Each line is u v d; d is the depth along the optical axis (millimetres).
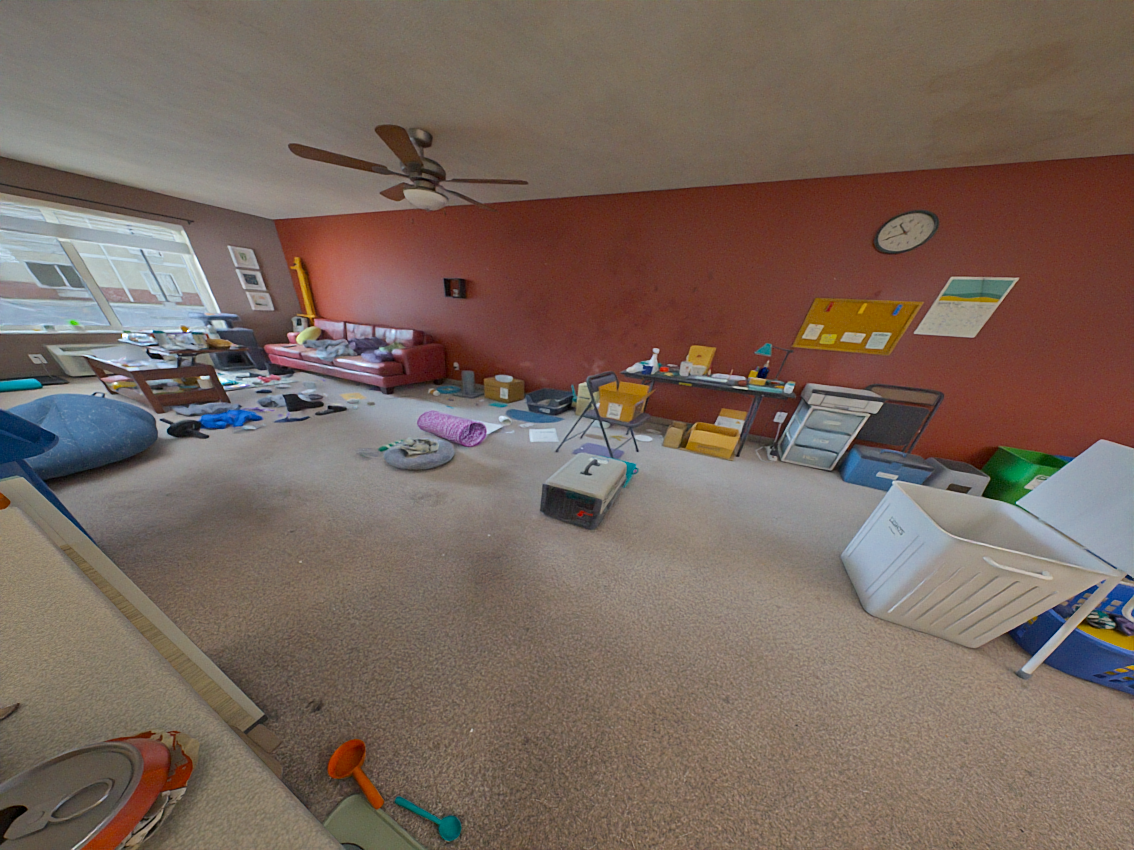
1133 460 931
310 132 1974
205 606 1047
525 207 2911
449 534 1461
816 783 741
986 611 1022
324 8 1119
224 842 155
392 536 1422
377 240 3780
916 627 1145
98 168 2889
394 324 4269
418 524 1512
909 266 2067
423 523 1521
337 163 1844
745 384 2298
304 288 4586
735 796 710
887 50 1119
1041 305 1910
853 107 1410
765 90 1348
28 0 1176
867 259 2134
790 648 1052
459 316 3759
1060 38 1030
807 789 730
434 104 1608
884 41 1086
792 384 2178
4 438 903
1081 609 931
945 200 1891
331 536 1395
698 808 689
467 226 3227
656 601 1192
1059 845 675
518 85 1428
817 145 1714
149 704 204
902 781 755
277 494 1659
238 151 2319
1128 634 1084
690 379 2406
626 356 3119
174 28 1254
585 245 2837
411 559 1302
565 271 3010
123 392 2755
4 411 957
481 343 3795
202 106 1779
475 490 1829
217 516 1465
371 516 1543
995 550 933
